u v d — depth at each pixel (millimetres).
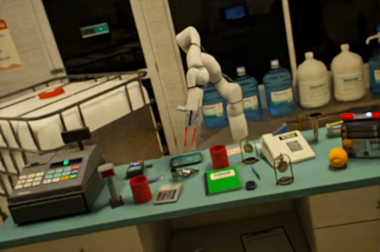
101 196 2020
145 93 3290
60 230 1798
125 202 1905
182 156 2236
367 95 3973
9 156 3066
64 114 2788
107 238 1801
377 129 1744
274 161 1718
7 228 1927
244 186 1799
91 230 1789
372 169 1703
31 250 1837
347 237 1746
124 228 1781
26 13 4108
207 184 1860
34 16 4109
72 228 1791
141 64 4229
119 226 1776
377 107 1894
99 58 4228
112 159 3001
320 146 2007
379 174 1656
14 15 4120
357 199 1686
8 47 4224
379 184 1661
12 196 1904
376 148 1762
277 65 4221
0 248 1837
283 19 4071
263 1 4024
